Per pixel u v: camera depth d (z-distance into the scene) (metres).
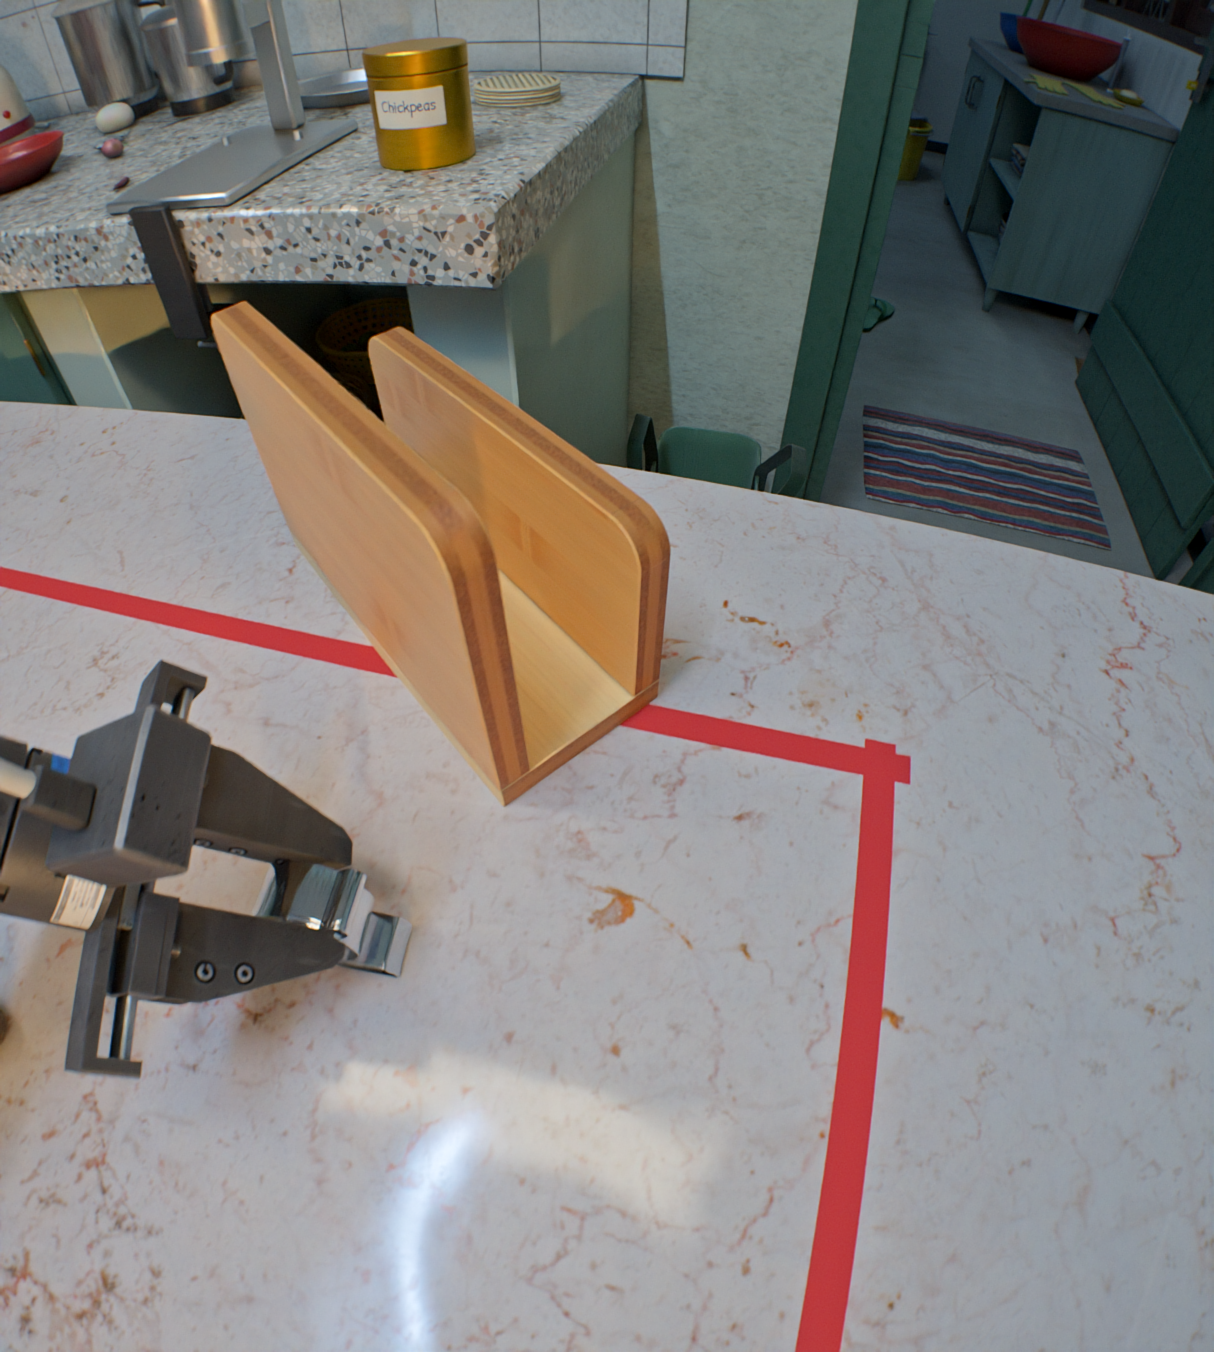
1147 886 0.331
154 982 0.211
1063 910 0.326
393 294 1.212
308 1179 0.257
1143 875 0.334
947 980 0.308
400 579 0.287
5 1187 0.240
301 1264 0.237
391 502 0.242
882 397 1.886
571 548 0.348
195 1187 0.251
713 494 0.508
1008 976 0.308
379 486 0.244
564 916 0.329
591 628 0.378
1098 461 1.754
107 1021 0.290
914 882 0.338
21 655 0.420
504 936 0.323
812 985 0.309
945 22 3.044
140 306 0.775
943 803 0.363
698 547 0.475
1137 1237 0.234
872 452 1.721
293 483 0.370
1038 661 0.420
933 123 3.472
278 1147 0.264
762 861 0.346
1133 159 1.718
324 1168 0.260
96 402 0.805
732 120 0.881
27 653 0.421
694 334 1.158
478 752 0.340
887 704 0.401
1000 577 0.463
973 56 2.429
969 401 1.896
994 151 2.209
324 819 0.293
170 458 0.544
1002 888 0.334
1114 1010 0.294
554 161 0.608
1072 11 2.352
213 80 0.806
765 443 1.292
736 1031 0.298
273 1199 0.251
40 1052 0.278
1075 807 0.360
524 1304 0.232
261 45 0.595
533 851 0.349
